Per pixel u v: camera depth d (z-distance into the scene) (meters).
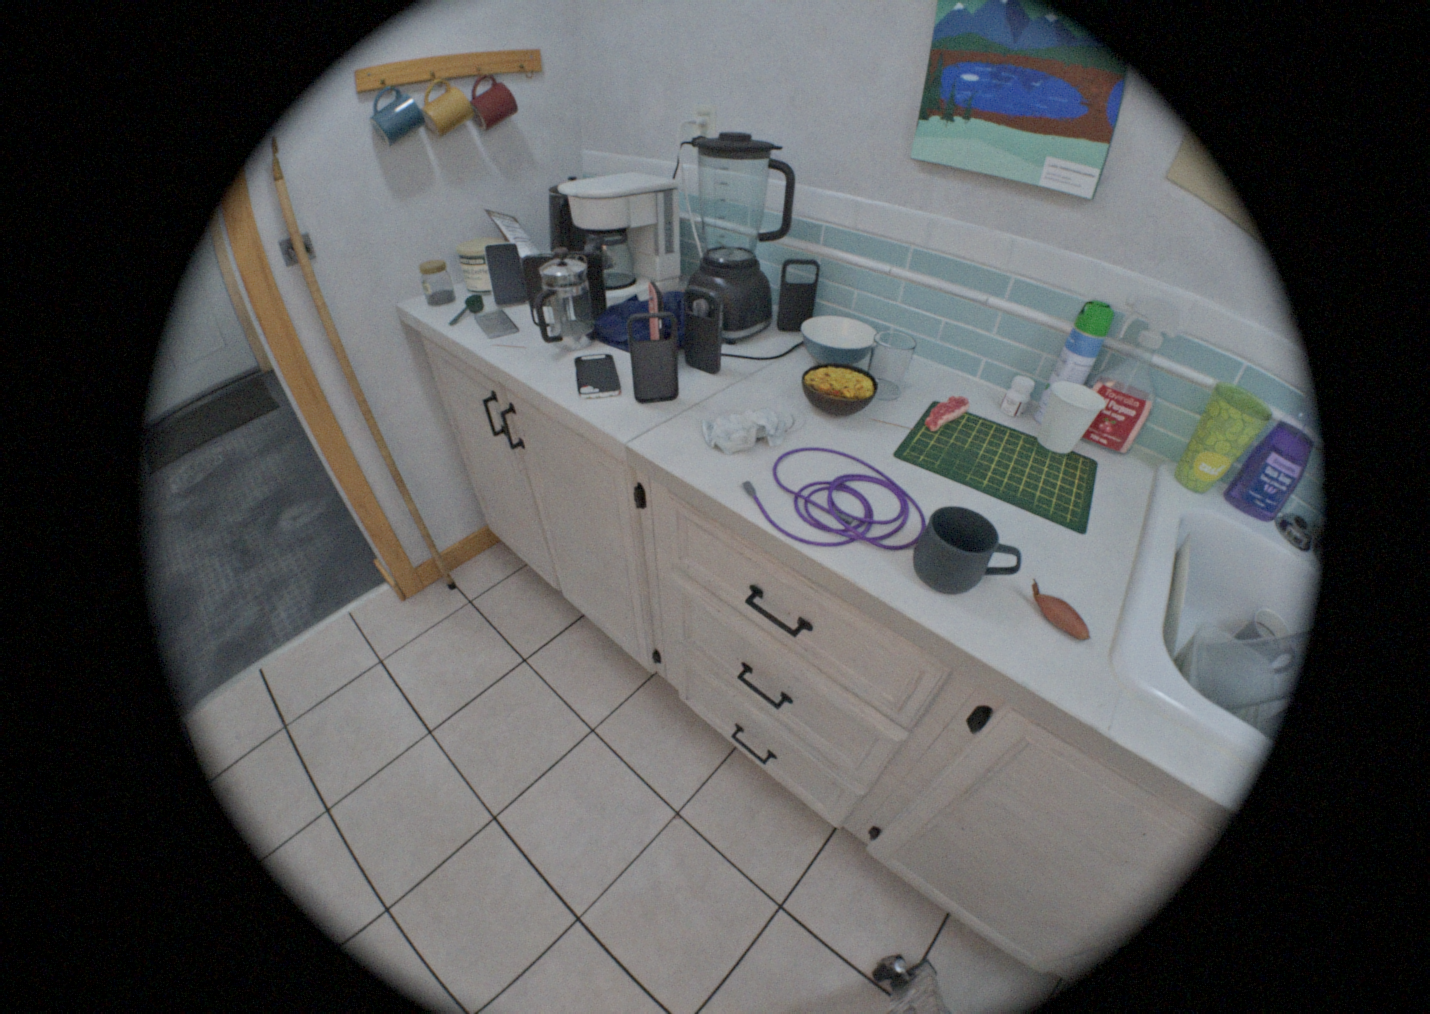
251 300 0.947
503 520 1.591
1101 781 0.536
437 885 1.047
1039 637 0.563
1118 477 0.797
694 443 0.811
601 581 1.280
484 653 1.512
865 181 0.962
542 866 1.104
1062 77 0.652
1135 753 0.461
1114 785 0.526
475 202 1.248
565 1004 0.898
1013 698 0.537
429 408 1.426
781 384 0.963
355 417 1.270
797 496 0.714
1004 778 0.658
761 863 1.137
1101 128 0.658
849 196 0.994
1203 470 0.718
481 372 1.110
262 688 1.353
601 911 1.044
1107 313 0.748
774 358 1.036
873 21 0.790
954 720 0.686
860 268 1.056
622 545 1.068
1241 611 0.733
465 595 1.668
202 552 1.716
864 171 0.952
